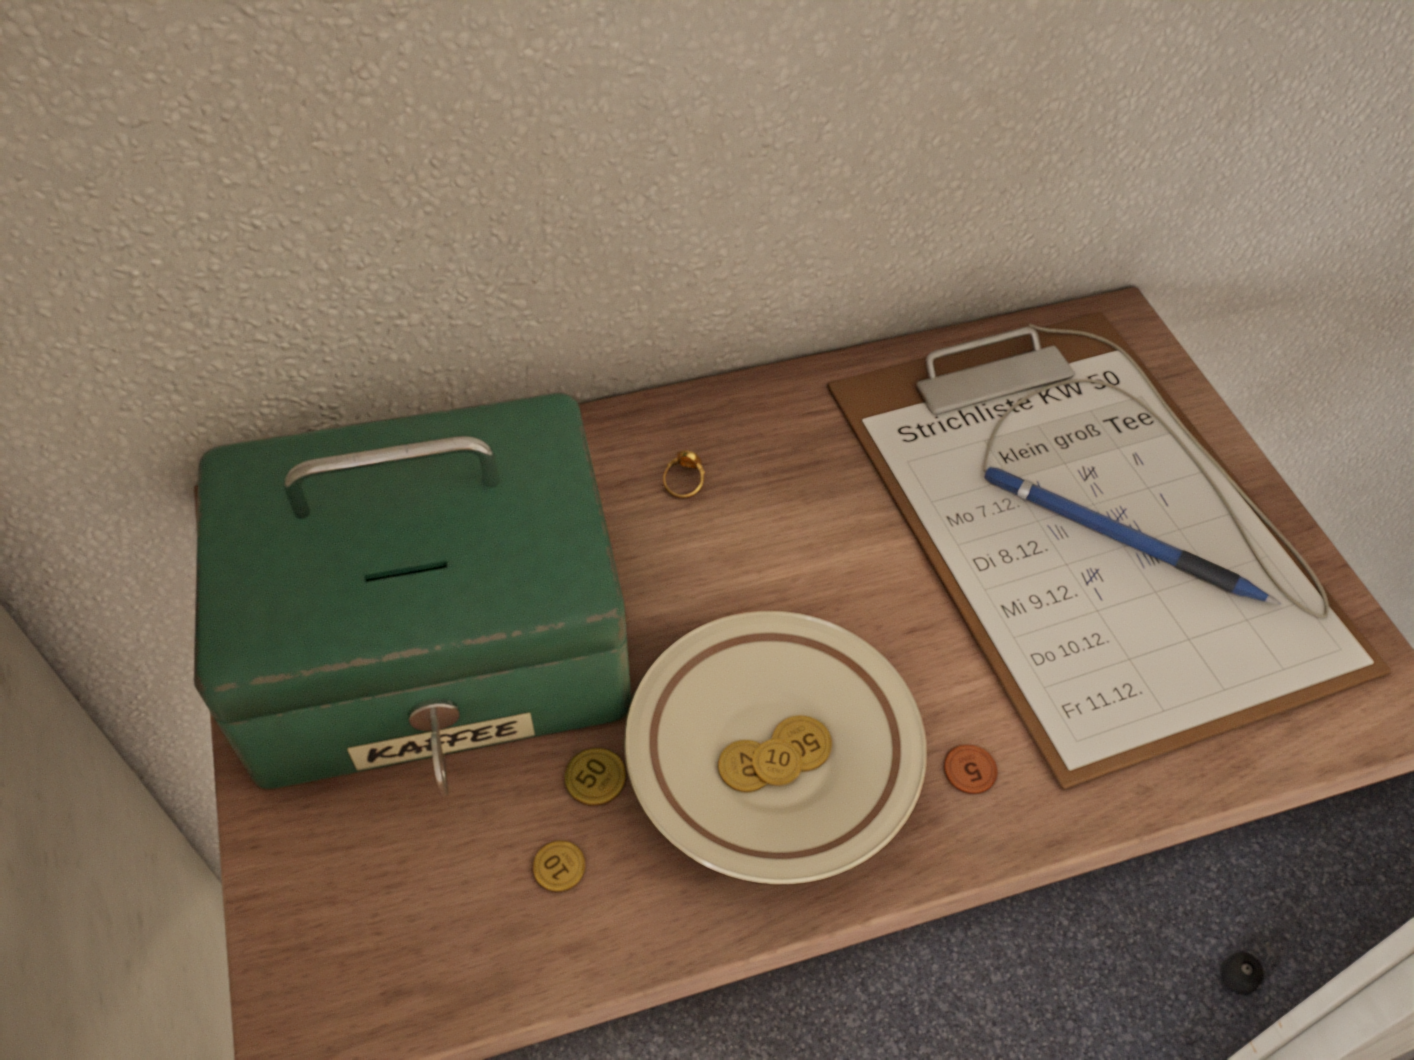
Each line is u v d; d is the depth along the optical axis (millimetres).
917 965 1392
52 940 551
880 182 566
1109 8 529
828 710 502
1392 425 889
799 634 514
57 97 424
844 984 1377
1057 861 473
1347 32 581
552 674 464
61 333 497
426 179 493
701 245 563
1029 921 1424
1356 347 794
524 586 450
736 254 573
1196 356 748
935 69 526
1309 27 571
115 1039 598
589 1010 437
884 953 1399
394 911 457
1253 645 530
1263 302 726
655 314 587
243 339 527
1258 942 1414
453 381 582
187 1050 702
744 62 495
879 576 553
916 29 508
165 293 498
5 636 580
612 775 489
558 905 459
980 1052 1336
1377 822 1506
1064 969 1392
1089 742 500
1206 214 651
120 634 650
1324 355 790
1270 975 1391
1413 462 944
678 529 567
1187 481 585
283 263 503
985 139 565
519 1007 437
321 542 460
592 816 481
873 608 543
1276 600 538
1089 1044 1343
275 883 463
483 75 466
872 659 506
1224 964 1388
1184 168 619
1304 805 1518
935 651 530
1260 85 590
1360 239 707
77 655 652
